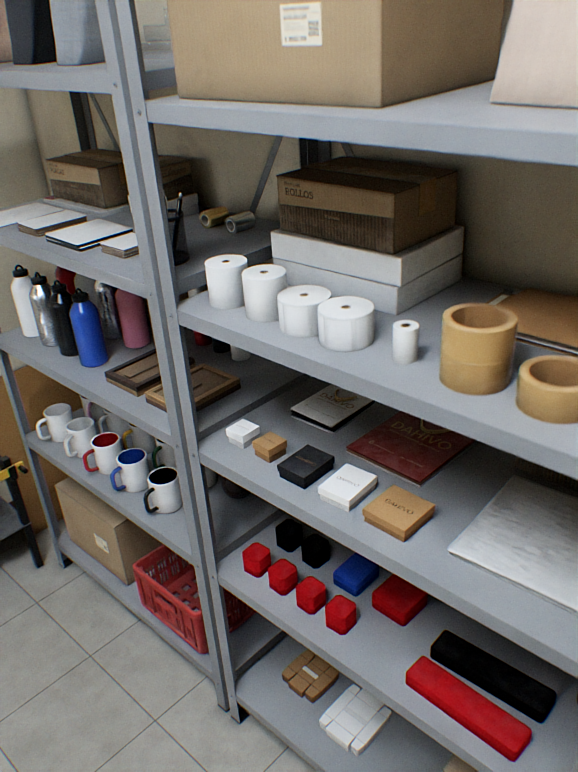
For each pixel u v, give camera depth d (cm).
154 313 134.1
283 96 98.1
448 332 93.6
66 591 235.5
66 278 202.5
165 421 155.7
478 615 104.4
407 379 100.3
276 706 178.9
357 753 165.4
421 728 127.5
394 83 89.2
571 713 125.6
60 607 229.3
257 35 96.8
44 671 207.3
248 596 155.1
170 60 135.2
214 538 161.7
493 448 138.9
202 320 124.2
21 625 223.5
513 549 112.1
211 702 194.6
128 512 184.3
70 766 180.6
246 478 135.4
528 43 82.3
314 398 156.5
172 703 195.1
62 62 141.1
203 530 156.7
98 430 220.7
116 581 221.7
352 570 155.2
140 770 178.5
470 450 138.8
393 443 140.0
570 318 105.1
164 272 126.0
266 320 120.9
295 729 173.0
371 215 116.3
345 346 108.6
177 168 168.7
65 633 219.5
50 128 220.5
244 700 181.0
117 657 210.1
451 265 128.5
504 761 118.6
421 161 131.7
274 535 172.3
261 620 204.1
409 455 136.1
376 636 143.3
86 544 230.2
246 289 119.8
